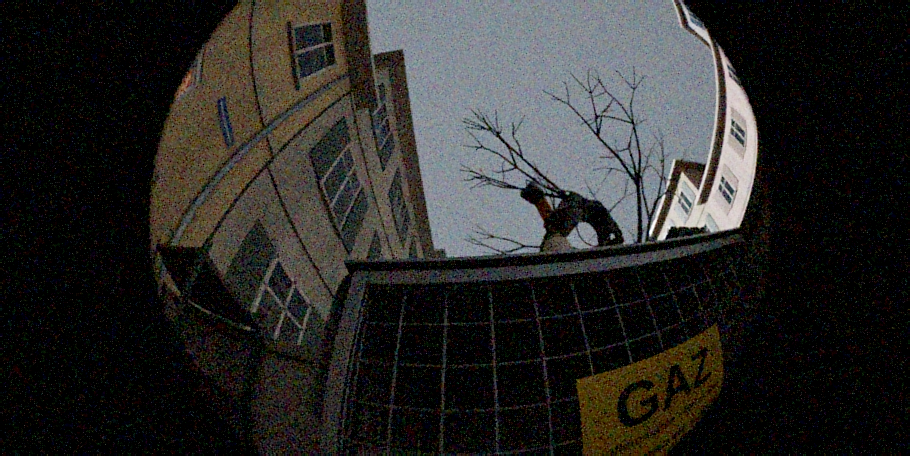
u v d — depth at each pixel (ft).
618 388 0.660
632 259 1.063
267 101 7.792
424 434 1.588
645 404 0.570
